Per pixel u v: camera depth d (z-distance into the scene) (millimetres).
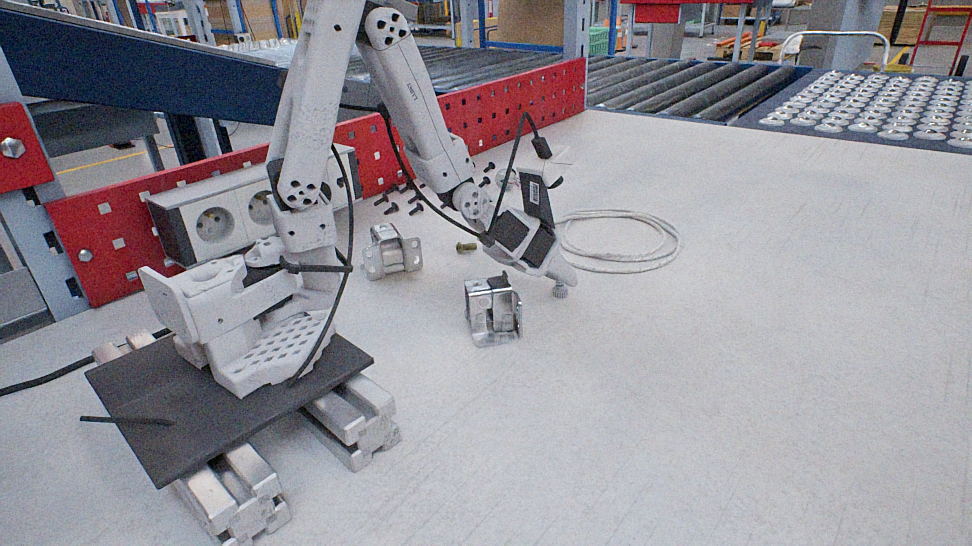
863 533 308
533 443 377
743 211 700
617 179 824
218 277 357
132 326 530
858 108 1155
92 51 906
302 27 359
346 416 351
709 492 336
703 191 766
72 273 545
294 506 341
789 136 974
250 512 308
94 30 901
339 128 724
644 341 472
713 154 906
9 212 494
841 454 357
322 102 340
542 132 1074
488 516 328
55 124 1980
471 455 370
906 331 467
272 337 393
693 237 642
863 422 380
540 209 455
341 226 718
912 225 642
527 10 3148
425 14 11889
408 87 357
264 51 2515
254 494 307
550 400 413
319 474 362
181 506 345
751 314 499
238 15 4666
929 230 629
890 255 583
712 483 342
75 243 529
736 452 362
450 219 431
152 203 554
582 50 1170
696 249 615
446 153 399
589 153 942
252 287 372
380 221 726
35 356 494
